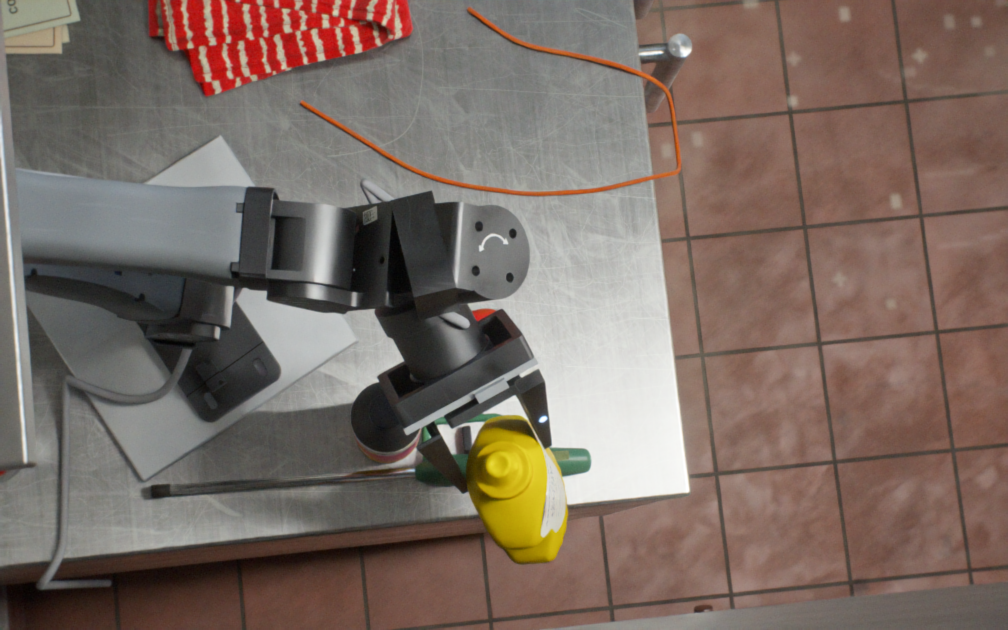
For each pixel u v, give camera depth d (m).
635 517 2.556
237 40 1.668
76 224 1.247
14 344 1.050
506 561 2.540
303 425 1.651
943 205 2.631
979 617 0.363
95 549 1.629
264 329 1.650
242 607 2.515
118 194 1.253
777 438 2.579
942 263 2.621
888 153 2.636
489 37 1.702
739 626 0.424
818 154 2.631
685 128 2.626
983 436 2.594
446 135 1.689
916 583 2.565
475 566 2.537
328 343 1.651
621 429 1.665
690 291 2.598
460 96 1.694
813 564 2.561
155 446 1.633
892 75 2.650
